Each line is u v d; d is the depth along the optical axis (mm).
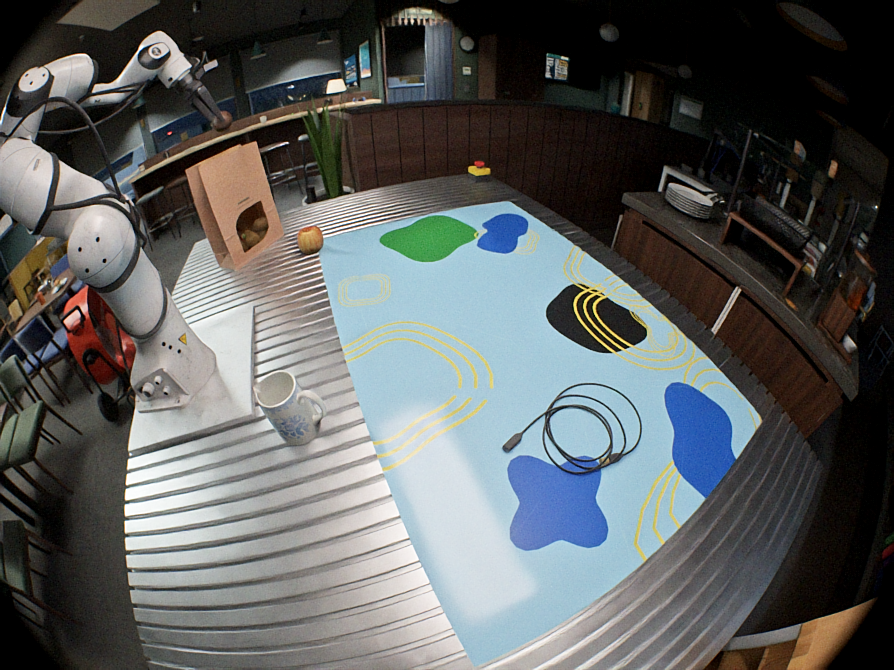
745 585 206
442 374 533
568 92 4531
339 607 274
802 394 505
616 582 278
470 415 475
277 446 436
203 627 215
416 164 1736
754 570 217
